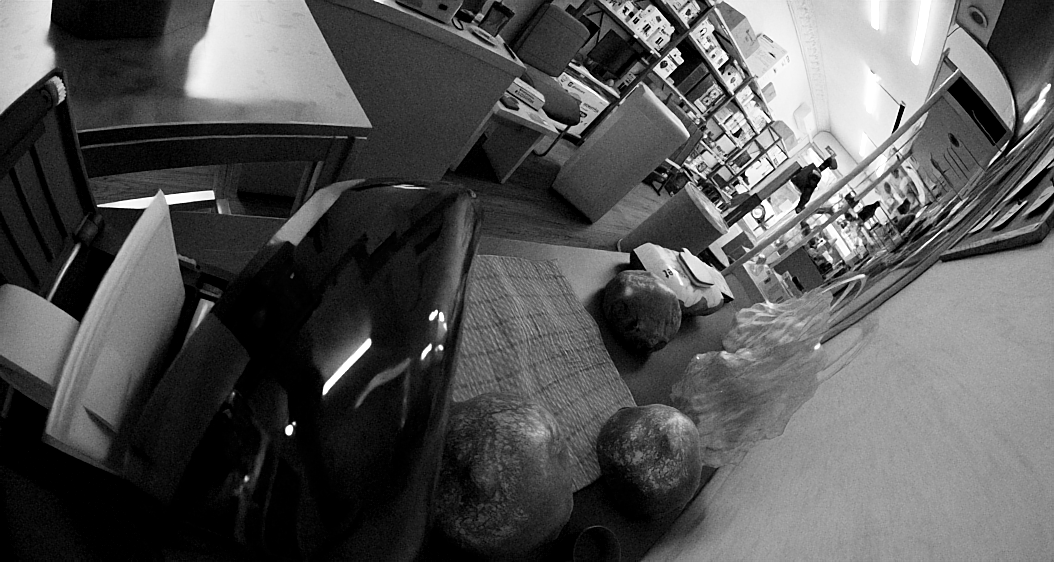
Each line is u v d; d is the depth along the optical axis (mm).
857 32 2480
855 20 2337
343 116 350
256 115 273
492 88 1138
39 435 54
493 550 151
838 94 4299
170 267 99
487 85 1120
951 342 216
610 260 505
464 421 175
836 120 5285
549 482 166
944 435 125
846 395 332
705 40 2834
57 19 125
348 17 746
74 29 143
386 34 834
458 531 148
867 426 224
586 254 471
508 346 290
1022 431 63
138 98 191
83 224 87
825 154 6313
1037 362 80
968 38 1037
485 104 1186
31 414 51
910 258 643
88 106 152
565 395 301
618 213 3020
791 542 153
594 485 261
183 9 238
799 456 270
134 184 760
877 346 411
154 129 199
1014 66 511
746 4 2946
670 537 262
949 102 852
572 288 402
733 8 2732
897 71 2291
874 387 288
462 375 252
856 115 4205
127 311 71
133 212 153
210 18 294
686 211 2204
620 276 422
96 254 96
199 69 251
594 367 346
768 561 149
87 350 51
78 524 59
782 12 3144
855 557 101
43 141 53
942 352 218
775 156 5560
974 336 182
